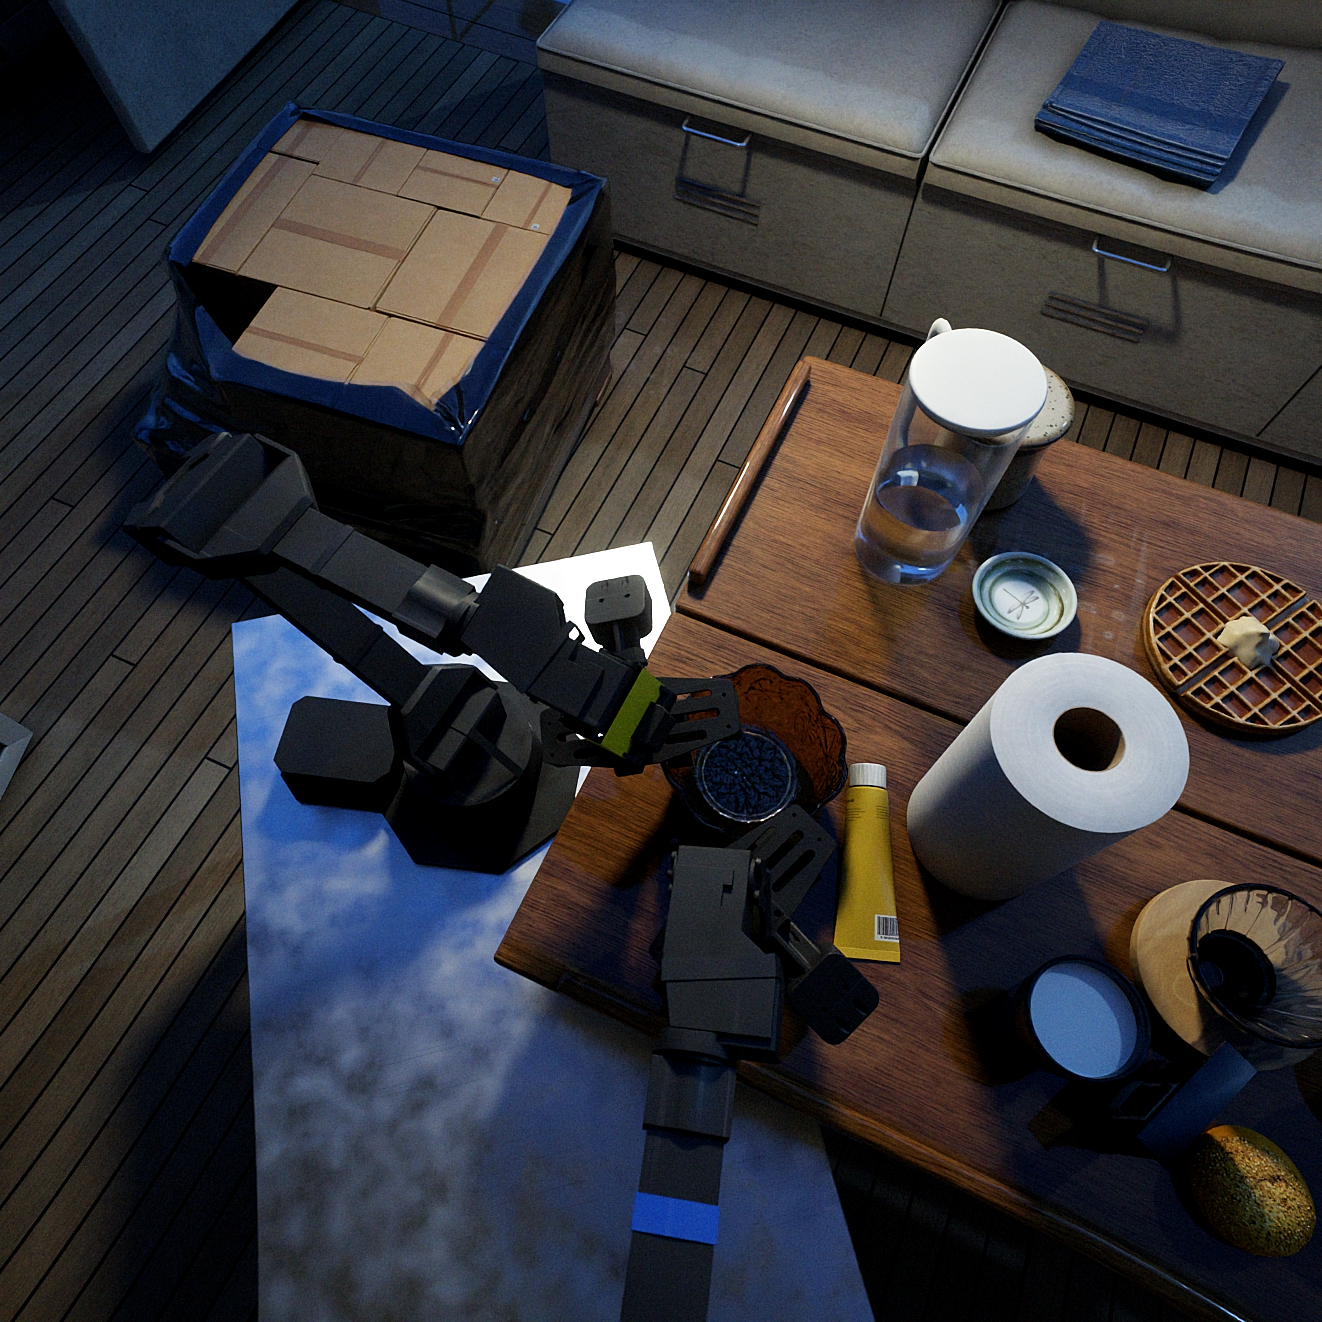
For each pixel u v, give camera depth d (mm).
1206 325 1692
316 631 764
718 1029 511
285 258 1488
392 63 2440
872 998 612
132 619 1718
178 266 1512
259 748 998
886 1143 705
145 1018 1420
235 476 651
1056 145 1615
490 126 2336
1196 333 1712
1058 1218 686
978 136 1616
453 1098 853
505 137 2318
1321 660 880
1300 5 1668
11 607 1727
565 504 1840
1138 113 1579
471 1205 817
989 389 730
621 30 1740
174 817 1556
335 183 1564
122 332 2024
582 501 1844
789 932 638
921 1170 700
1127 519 969
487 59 2452
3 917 1485
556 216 1536
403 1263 798
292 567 638
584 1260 800
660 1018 742
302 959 904
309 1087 856
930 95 1664
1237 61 1622
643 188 1953
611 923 790
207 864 1522
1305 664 878
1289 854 826
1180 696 871
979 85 1689
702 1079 505
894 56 1713
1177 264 1622
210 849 1533
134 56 2106
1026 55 1715
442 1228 809
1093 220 1599
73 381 1963
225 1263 1288
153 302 2064
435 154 1600
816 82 1678
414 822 955
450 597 617
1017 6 1792
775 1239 808
